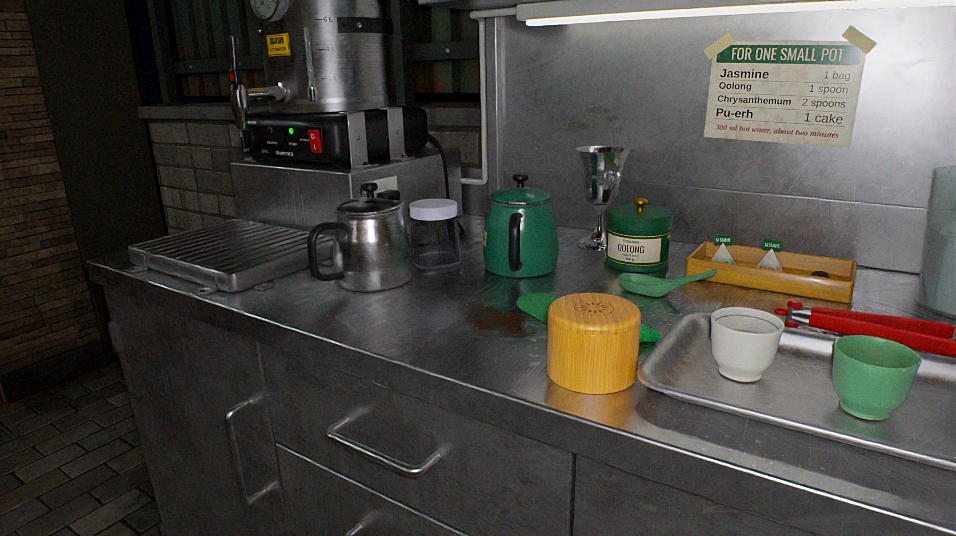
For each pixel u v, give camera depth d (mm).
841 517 416
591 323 544
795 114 870
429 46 1388
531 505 604
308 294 837
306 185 1038
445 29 1368
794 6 754
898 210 836
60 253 2351
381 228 821
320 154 996
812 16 823
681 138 974
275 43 1004
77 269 2410
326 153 995
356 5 989
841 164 855
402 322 735
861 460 451
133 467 1878
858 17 792
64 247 2358
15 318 2245
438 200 953
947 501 402
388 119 1064
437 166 1163
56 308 2364
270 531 947
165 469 1123
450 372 610
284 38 991
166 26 1939
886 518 398
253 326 776
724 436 489
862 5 713
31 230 2251
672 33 936
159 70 1970
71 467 1876
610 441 511
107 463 1897
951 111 763
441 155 1115
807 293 771
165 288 886
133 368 1073
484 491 637
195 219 1996
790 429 495
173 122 1918
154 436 1107
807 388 555
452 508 675
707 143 953
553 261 891
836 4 727
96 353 2518
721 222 984
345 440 689
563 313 569
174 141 1936
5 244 2175
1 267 2175
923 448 459
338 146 987
